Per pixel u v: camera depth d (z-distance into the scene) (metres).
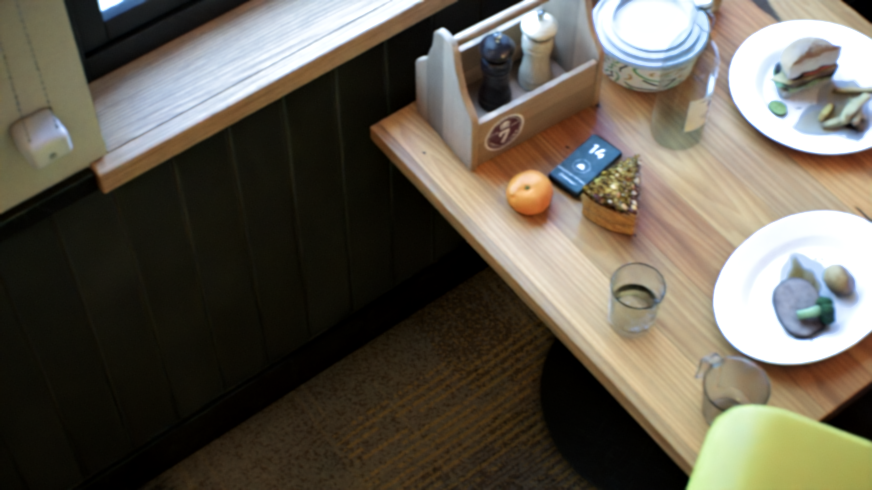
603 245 2.179
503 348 2.937
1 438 2.385
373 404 2.862
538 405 2.862
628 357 2.067
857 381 2.045
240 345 2.658
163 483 2.762
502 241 2.183
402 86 2.424
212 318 2.537
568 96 2.276
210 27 2.211
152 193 2.196
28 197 2.028
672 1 2.366
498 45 2.206
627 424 2.808
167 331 2.475
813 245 2.170
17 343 2.237
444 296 3.009
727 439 1.378
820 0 2.476
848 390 2.037
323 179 2.463
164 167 2.173
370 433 2.825
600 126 2.313
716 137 2.301
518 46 2.352
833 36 2.399
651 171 2.261
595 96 2.319
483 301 3.002
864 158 2.278
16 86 1.872
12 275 2.121
